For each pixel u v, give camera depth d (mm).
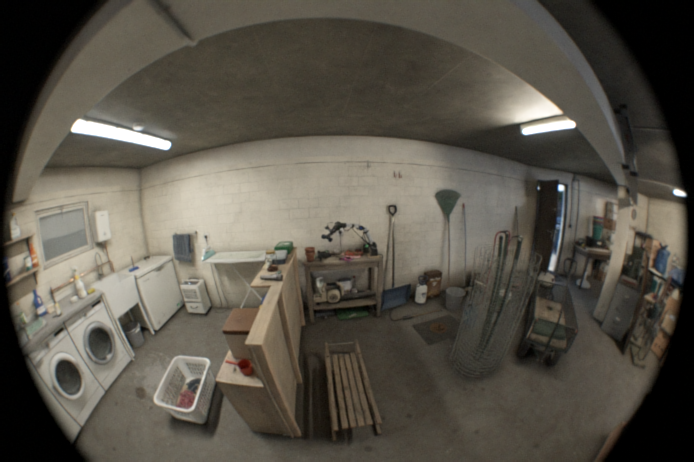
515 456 360
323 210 2440
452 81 858
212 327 2035
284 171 2276
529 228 2951
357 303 2383
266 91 1021
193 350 1562
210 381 1186
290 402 1046
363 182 2429
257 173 2234
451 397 1111
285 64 758
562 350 821
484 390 1067
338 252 2540
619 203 755
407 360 1635
